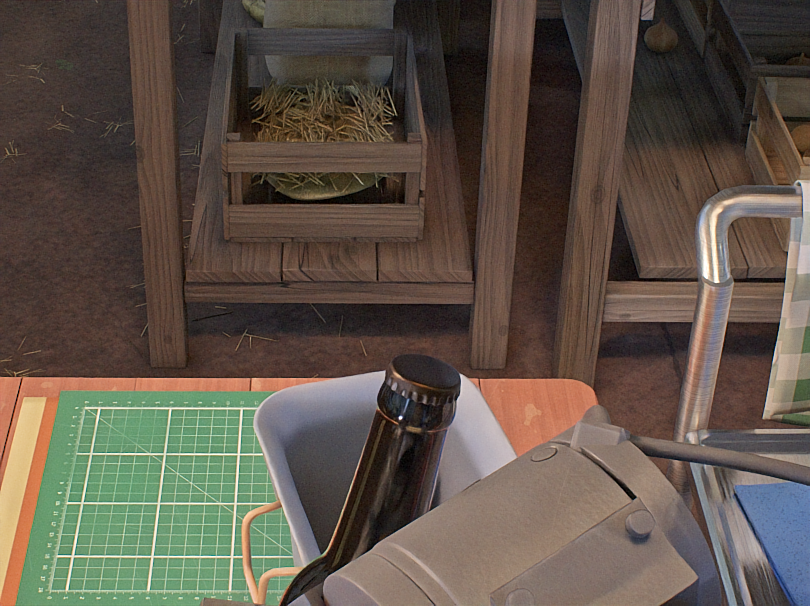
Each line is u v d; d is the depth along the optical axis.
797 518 1.056
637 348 2.511
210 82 3.224
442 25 3.321
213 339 2.493
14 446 1.079
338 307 2.577
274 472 0.849
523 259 2.714
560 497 0.340
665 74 2.875
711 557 0.343
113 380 1.145
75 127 3.050
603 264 2.270
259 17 3.007
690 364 1.102
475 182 2.924
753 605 0.991
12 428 1.096
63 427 1.093
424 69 2.900
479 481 0.359
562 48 3.412
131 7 2.087
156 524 1.016
